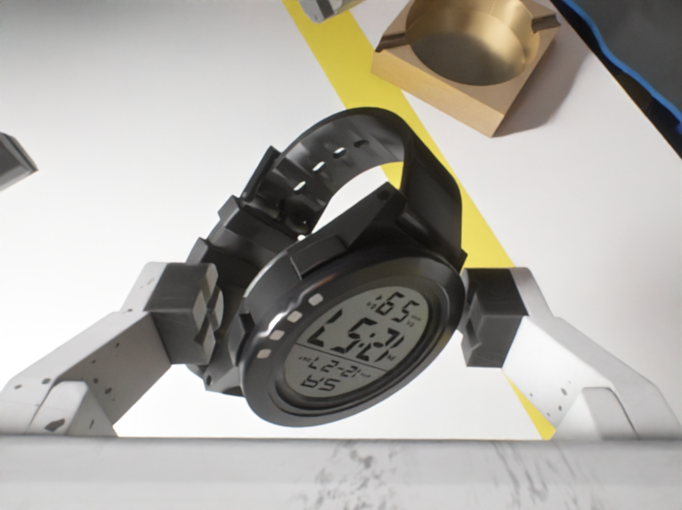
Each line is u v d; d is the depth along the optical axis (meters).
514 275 0.097
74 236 0.250
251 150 0.272
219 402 0.225
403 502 0.052
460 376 0.234
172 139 0.272
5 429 0.066
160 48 0.294
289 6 0.309
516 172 0.274
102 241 0.250
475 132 0.282
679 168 0.279
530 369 0.090
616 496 0.053
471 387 0.232
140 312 0.086
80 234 0.251
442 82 0.263
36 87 0.281
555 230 0.262
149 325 0.087
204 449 0.057
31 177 0.261
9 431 0.066
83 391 0.071
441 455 0.057
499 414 0.228
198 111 0.279
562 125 0.286
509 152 0.278
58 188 0.259
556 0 0.710
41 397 0.070
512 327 0.090
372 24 0.307
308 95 0.286
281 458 0.056
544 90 0.295
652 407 0.071
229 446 0.057
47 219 0.253
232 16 0.305
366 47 0.300
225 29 0.301
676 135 0.326
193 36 0.298
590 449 0.058
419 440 0.060
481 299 0.091
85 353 0.077
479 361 0.098
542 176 0.274
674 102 0.288
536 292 0.093
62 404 0.069
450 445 0.058
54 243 0.248
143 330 0.086
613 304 0.249
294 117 0.281
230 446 0.057
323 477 0.054
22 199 0.256
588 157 0.279
